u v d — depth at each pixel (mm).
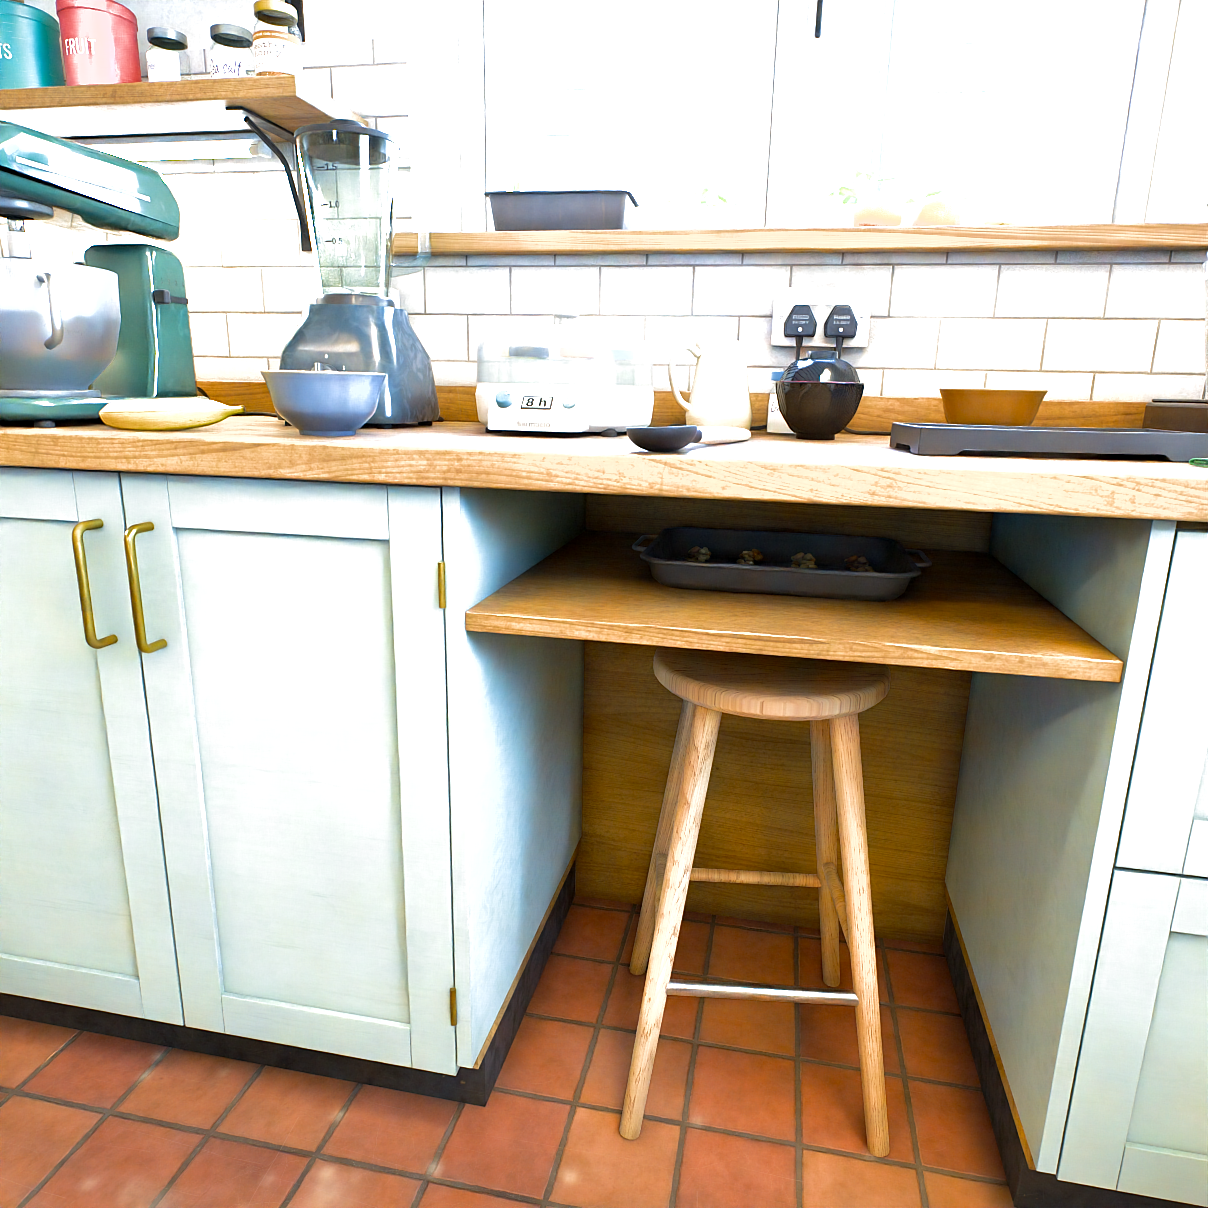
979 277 1282
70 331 1055
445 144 1539
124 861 1101
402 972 1063
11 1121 1131
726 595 1030
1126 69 1380
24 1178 1051
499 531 1027
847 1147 1121
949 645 845
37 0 1468
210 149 1398
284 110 1267
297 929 1080
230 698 1018
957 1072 1249
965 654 834
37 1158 1078
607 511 1469
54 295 988
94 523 975
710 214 1555
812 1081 1227
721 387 1219
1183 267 1227
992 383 1313
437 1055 1074
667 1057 1265
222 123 1339
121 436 935
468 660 953
